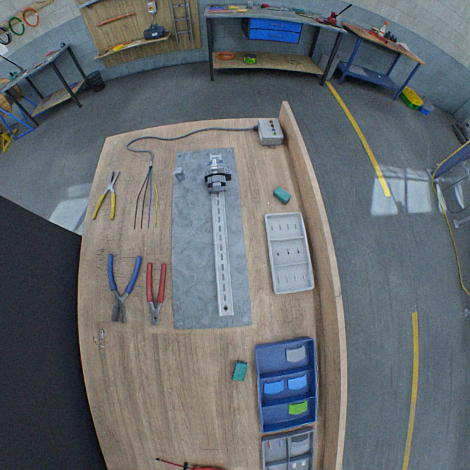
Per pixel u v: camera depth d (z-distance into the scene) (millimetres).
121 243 476
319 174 1613
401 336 1147
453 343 1049
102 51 1686
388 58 1879
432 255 1374
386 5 1073
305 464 272
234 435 320
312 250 477
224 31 1832
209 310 426
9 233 251
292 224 494
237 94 1969
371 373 1065
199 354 394
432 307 1205
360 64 2156
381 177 1639
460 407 757
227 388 367
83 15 1096
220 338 408
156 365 381
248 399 358
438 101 2340
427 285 1279
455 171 1807
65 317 395
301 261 464
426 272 1320
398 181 1638
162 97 1966
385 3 1053
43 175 1630
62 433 214
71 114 1982
